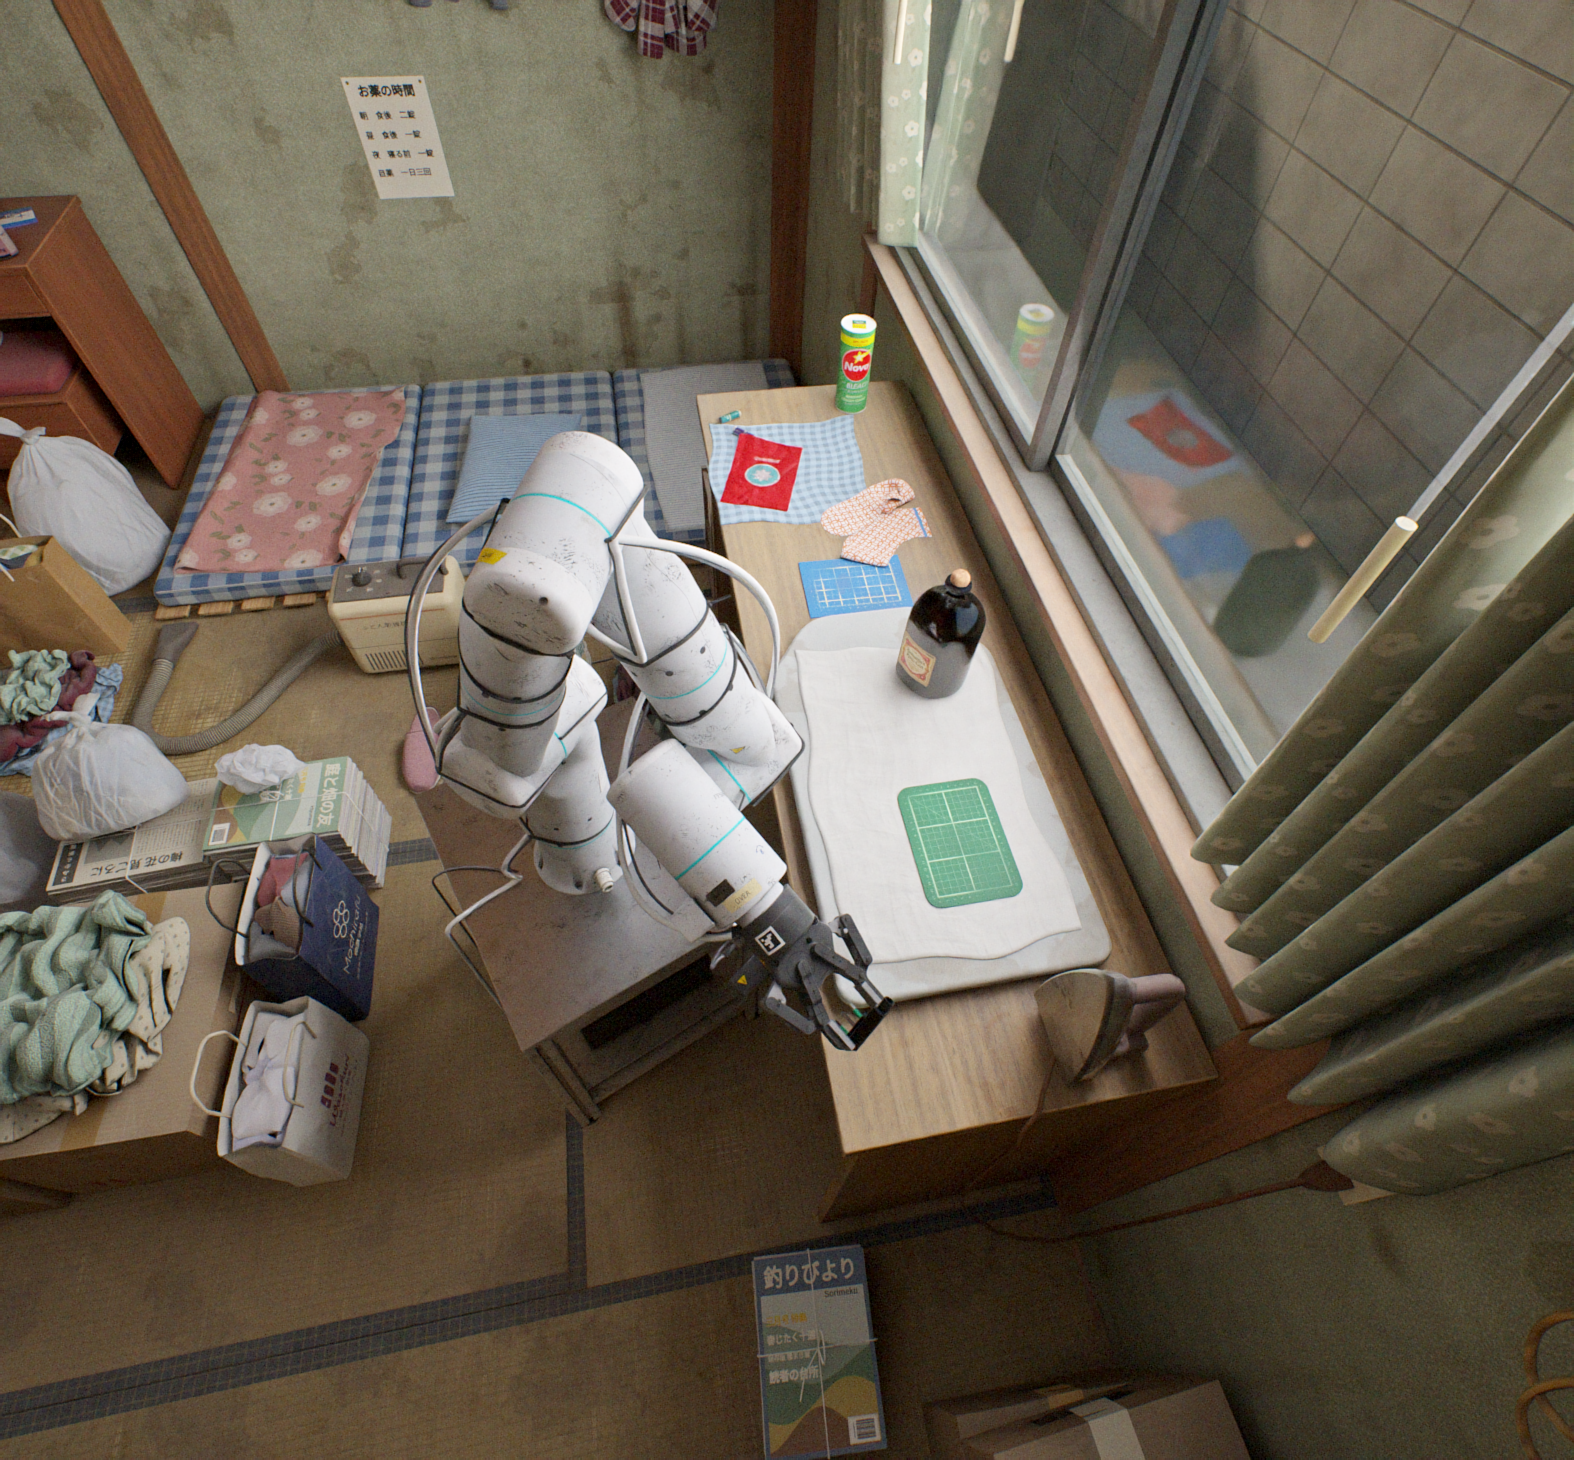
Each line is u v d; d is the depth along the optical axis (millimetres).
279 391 2859
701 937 903
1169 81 948
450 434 2711
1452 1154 628
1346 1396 869
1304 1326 922
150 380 2575
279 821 1688
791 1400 1273
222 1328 1415
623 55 2305
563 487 686
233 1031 1478
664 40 2258
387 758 2088
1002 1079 986
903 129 1582
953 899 1081
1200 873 976
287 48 2169
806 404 1777
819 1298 1349
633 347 2972
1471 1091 583
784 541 1522
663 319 2911
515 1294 1454
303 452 2626
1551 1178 622
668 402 2843
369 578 2061
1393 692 654
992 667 1319
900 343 1887
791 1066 1688
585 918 1289
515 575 636
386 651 2155
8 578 2004
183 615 2313
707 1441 1348
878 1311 1455
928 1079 984
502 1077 1660
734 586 1451
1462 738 549
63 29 2067
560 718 1021
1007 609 1440
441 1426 1349
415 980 1767
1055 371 1249
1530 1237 645
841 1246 1509
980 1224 1536
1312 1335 911
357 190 2446
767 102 2453
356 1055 1608
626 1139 1601
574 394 2863
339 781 1747
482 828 1374
